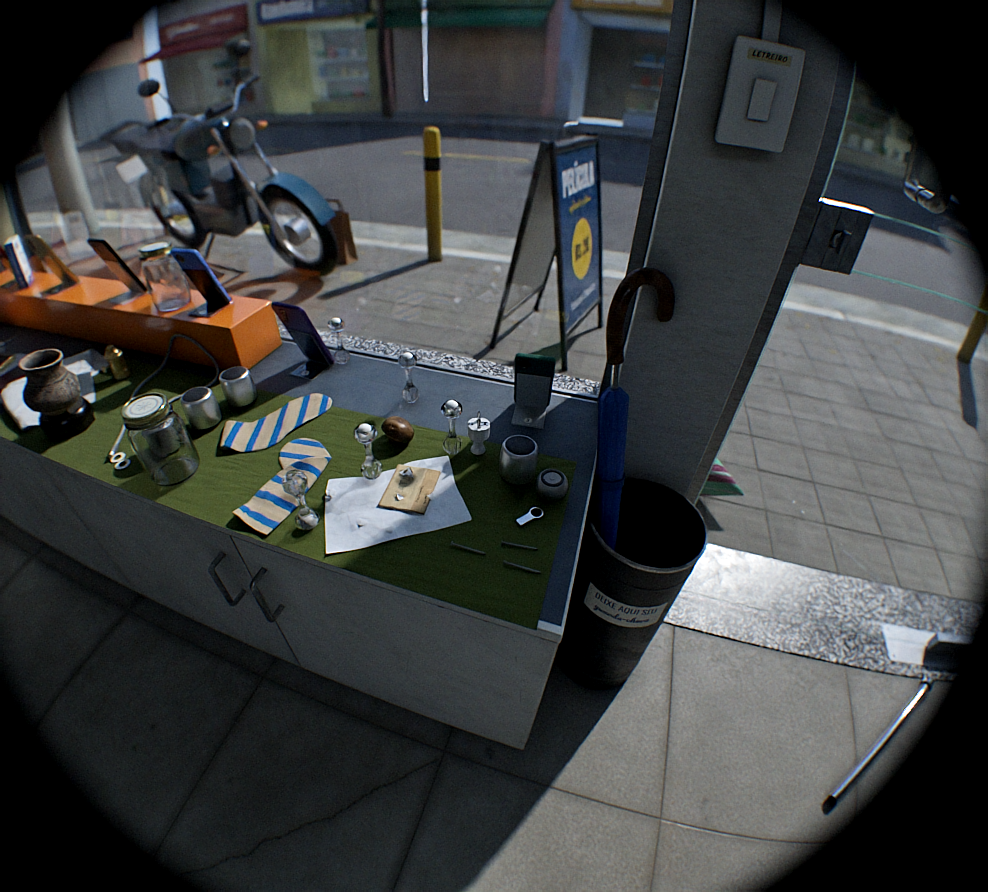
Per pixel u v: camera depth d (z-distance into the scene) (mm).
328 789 859
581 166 1823
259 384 951
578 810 840
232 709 967
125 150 2667
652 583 742
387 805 842
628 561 727
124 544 899
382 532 660
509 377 1044
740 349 688
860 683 1007
